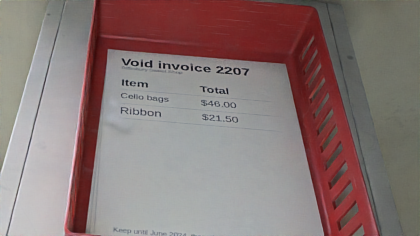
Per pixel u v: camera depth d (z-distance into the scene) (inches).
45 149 21.01
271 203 19.52
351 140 18.37
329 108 20.31
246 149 21.02
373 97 32.36
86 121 21.57
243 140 21.29
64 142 21.26
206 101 22.52
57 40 24.97
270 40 24.34
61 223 19.01
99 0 23.52
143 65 23.71
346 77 24.23
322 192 19.94
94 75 23.38
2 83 35.45
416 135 34.39
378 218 19.71
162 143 21.03
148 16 23.96
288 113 22.29
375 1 27.34
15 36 32.15
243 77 23.50
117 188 19.64
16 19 31.14
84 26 25.66
